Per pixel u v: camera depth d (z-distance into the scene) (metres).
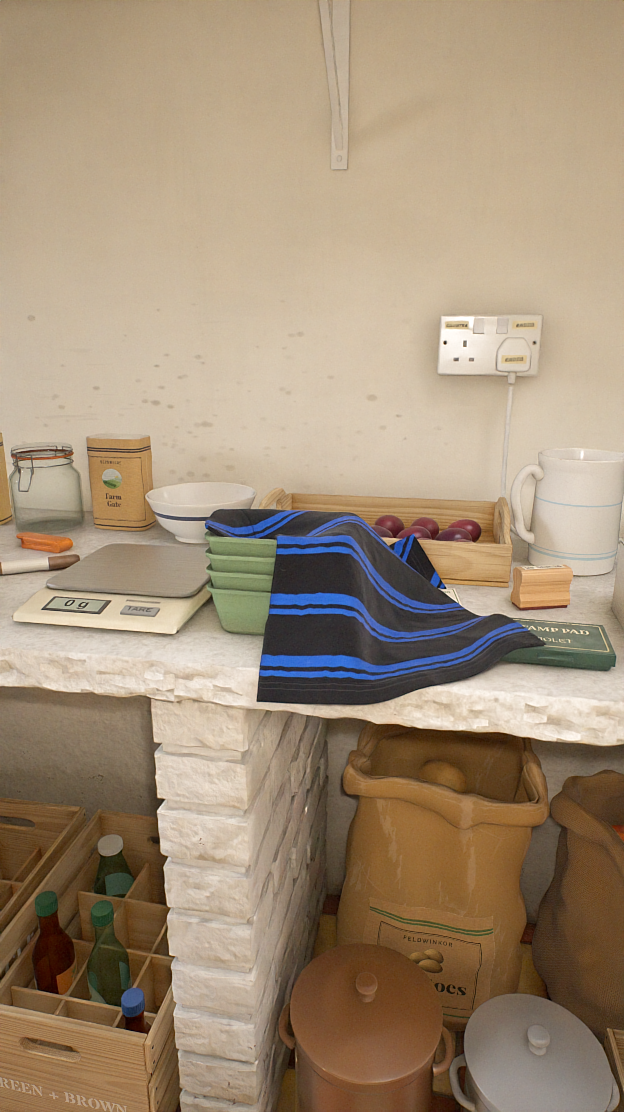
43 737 1.436
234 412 1.163
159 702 0.728
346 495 1.134
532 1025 0.893
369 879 1.070
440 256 1.036
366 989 0.907
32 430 1.241
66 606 0.765
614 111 0.944
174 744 0.752
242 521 0.765
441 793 0.992
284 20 0.985
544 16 0.928
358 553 0.689
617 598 0.784
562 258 1.007
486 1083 0.861
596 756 1.222
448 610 0.788
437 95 0.977
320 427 1.144
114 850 1.269
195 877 0.792
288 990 1.056
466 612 0.782
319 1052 0.867
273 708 0.672
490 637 0.680
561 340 1.039
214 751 0.745
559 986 1.116
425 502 1.109
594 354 1.036
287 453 1.167
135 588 0.788
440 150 0.996
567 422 1.071
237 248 1.086
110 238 1.118
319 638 0.652
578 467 0.883
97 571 0.845
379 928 1.077
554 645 0.667
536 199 0.992
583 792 1.149
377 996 0.923
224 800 0.751
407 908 1.056
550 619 0.782
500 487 1.118
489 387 1.077
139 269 1.124
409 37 0.963
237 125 1.035
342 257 1.062
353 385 1.114
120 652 0.697
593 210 0.983
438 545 0.878
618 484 0.896
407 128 0.996
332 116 0.973
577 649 0.659
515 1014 0.938
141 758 1.405
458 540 0.922
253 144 1.039
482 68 0.958
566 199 0.985
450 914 1.044
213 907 0.799
